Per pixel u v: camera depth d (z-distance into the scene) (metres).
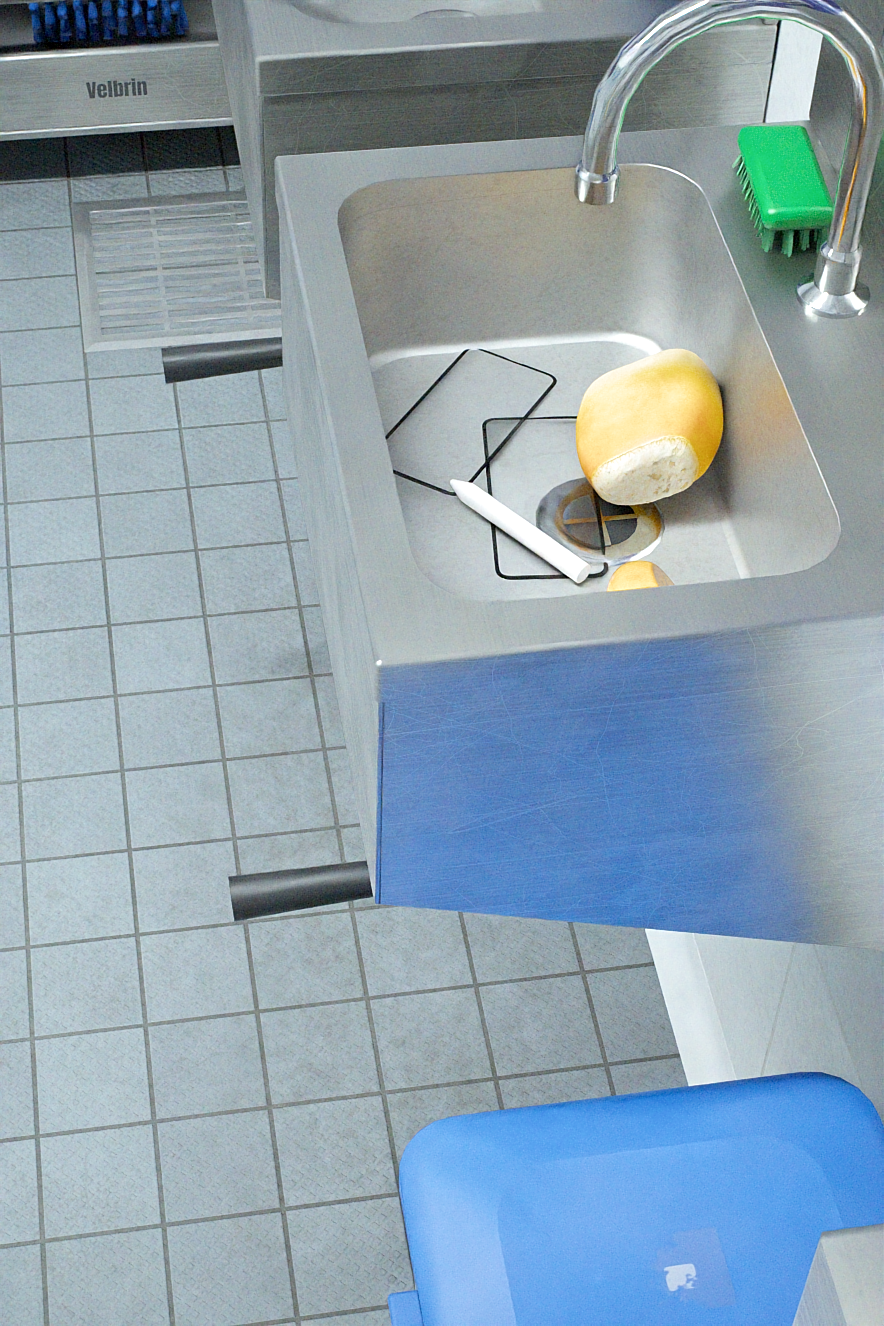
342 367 1.258
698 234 1.401
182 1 2.953
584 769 1.193
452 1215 1.313
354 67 1.487
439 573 1.332
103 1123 1.925
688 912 1.307
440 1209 1.317
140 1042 1.982
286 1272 1.836
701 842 1.258
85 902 2.085
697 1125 1.358
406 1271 1.840
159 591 2.365
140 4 2.945
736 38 1.520
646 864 1.265
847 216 1.264
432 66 1.497
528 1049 1.990
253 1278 1.831
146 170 2.882
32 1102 1.937
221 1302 1.816
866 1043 1.558
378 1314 1.813
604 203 1.225
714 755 1.203
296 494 2.474
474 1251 1.297
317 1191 1.887
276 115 1.507
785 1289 1.284
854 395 1.255
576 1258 1.293
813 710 1.188
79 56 2.676
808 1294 0.786
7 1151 1.904
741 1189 1.327
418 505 1.372
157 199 2.836
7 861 2.115
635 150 1.412
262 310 2.689
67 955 2.044
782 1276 1.289
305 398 1.367
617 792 1.212
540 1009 2.020
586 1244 1.299
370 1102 1.948
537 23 1.510
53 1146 1.909
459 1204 1.318
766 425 1.294
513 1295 1.276
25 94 2.701
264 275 1.603
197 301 2.701
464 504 1.374
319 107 1.508
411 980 2.037
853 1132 1.361
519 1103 1.952
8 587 2.362
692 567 1.343
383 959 2.052
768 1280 1.287
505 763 1.178
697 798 1.228
